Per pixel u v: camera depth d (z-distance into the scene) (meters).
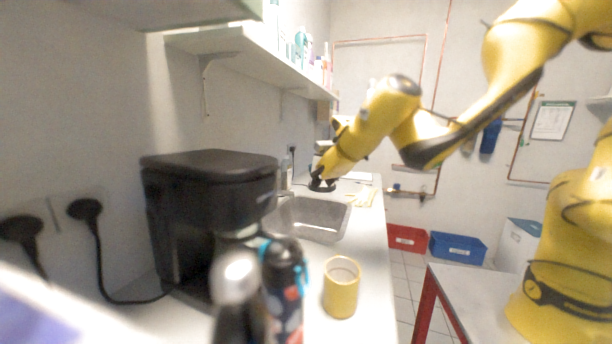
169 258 0.386
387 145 1.978
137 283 0.457
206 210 0.316
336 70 1.950
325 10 1.677
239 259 0.181
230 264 0.175
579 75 1.462
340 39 1.873
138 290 0.438
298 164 1.434
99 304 0.403
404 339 1.167
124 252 0.442
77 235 0.366
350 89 1.954
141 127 0.449
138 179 0.453
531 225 1.589
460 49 1.629
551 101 1.533
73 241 0.362
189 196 0.323
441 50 1.618
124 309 0.394
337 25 1.852
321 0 1.551
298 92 1.187
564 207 0.357
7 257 0.296
